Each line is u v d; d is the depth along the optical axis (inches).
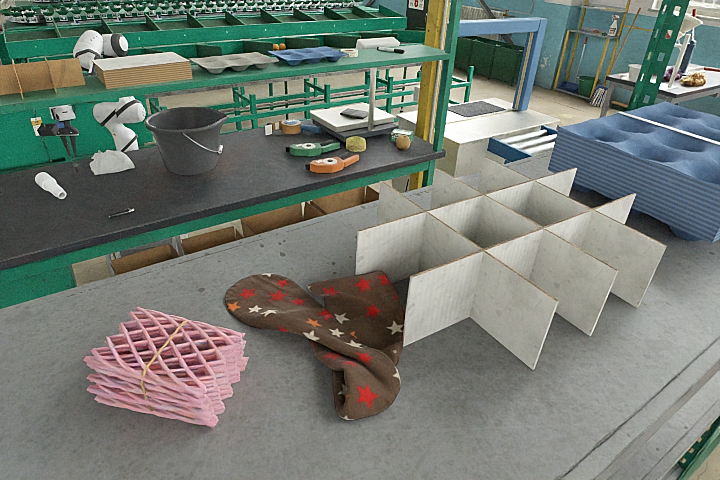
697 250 27.03
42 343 18.88
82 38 83.93
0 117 123.41
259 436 15.79
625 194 29.04
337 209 120.45
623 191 29.10
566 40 266.47
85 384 17.26
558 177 26.82
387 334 20.09
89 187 79.39
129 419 16.10
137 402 15.67
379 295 20.80
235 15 281.19
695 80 168.78
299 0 333.34
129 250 105.36
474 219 24.40
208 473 14.59
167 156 81.53
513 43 302.51
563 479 14.88
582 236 23.69
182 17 268.09
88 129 137.34
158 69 62.42
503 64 288.78
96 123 137.82
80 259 68.55
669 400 17.70
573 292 20.69
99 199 75.92
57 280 70.02
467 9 325.84
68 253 67.13
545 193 25.19
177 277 22.99
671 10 40.10
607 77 177.50
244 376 17.96
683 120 34.63
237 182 83.03
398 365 18.75
